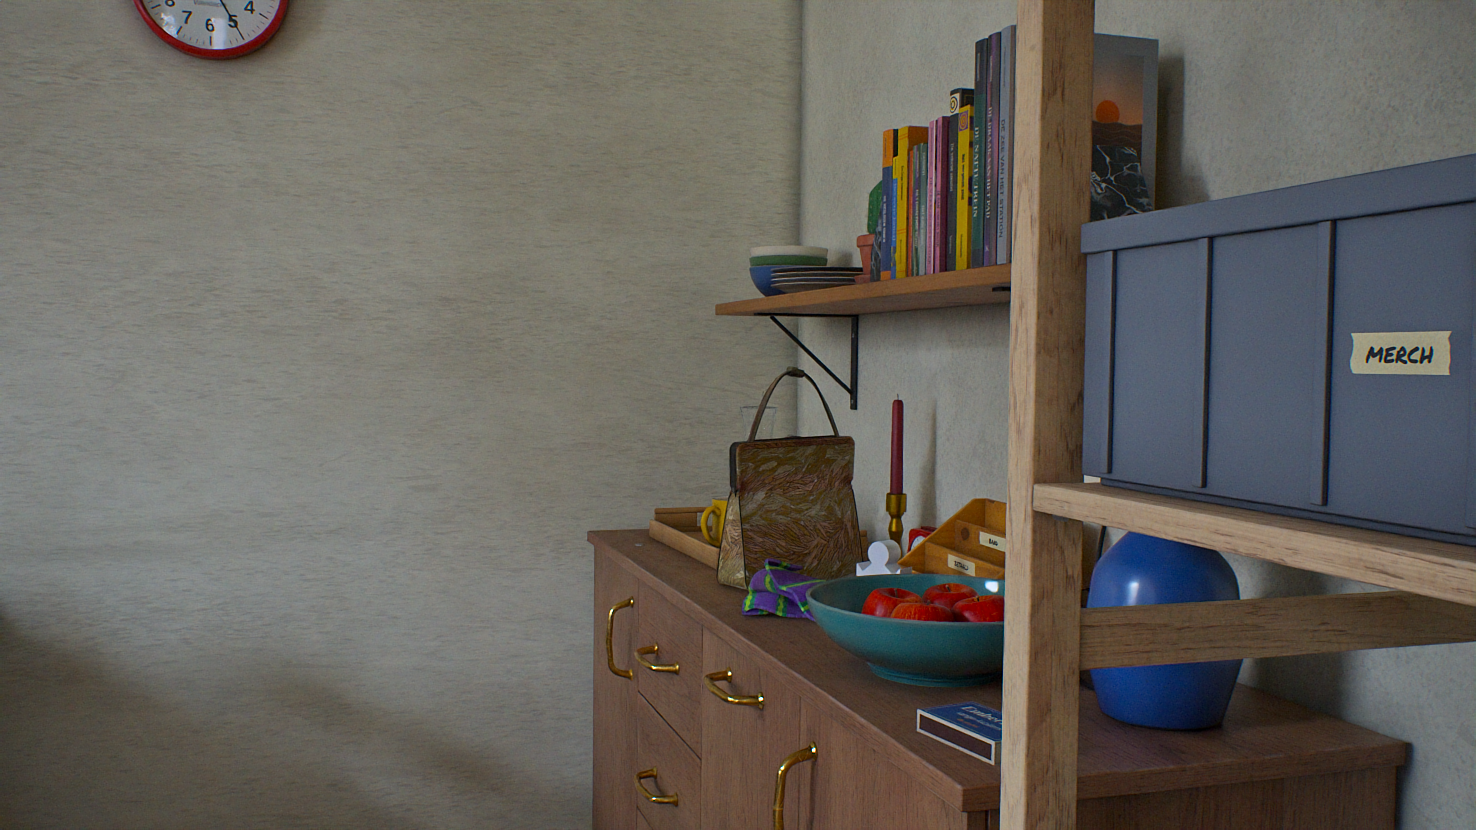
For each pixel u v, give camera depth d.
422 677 2.458
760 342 2.635
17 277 2.217
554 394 2.510
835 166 2.459
